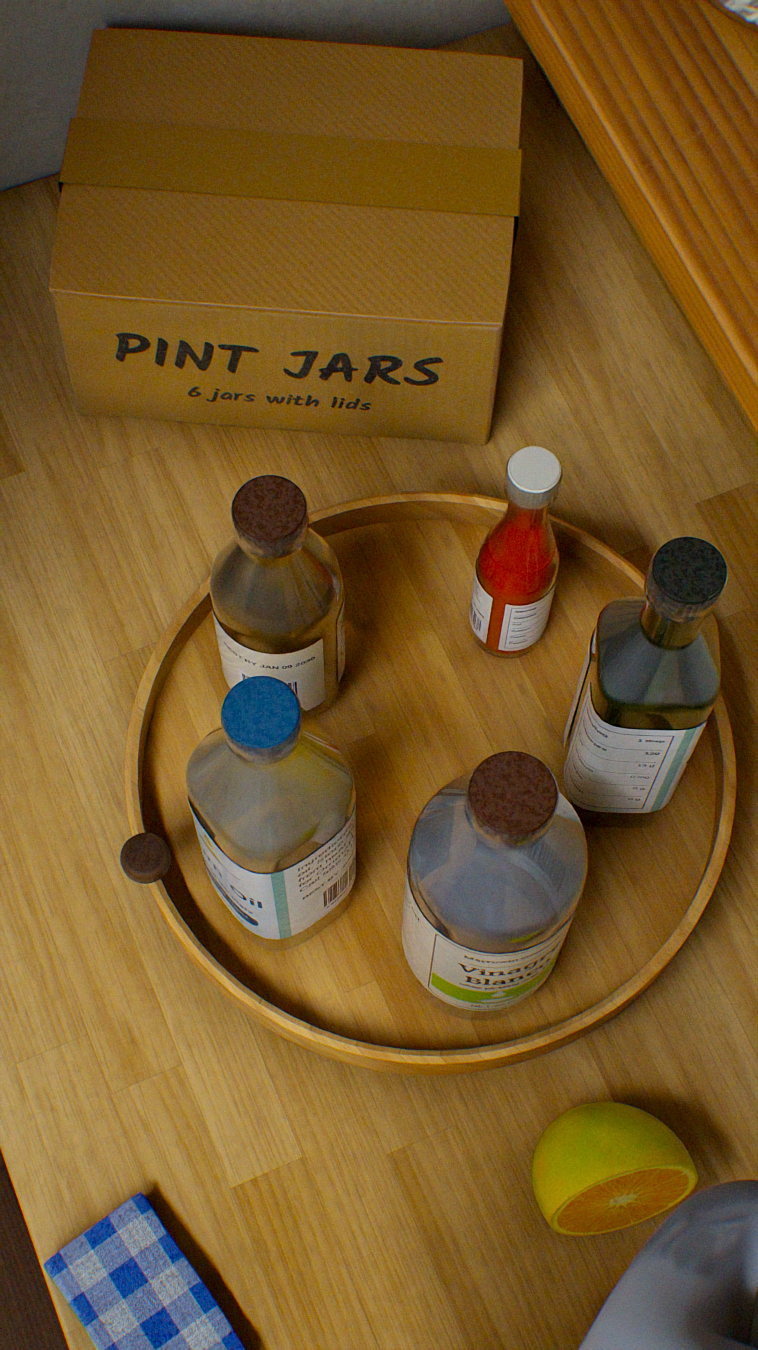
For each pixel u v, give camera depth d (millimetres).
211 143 1080
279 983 990
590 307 1200
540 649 1069
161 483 1145
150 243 1053
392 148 1080
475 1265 965
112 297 1040
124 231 1056
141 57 1106
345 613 1076
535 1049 958
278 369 1091
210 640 1068
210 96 1095
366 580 1085
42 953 1027
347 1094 999
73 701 1087
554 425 1165
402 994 988
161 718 1049
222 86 1098
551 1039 955
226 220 1060
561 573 1088
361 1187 979
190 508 1138
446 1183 981
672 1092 1001
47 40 1135
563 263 1213
